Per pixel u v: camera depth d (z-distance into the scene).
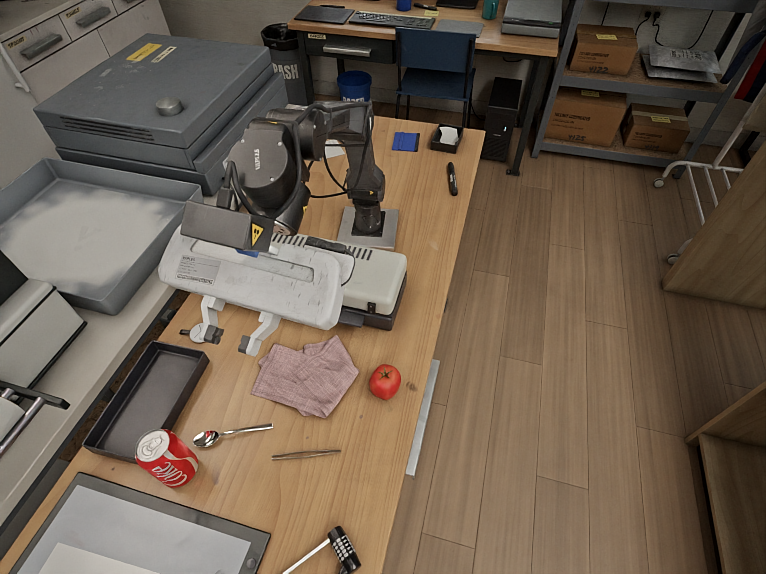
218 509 0.722
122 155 1.197
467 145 1.381
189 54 1.357
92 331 0.948
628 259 2.259
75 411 0.838
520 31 2.204
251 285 0.452
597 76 2.404
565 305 2.076
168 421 0.792
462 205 1.199
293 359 0.889
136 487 0.745
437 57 2.259
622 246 2.319
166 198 1.218
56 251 1.096
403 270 0.924
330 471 0.759
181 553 0.676
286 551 0.683
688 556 1.428
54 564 0.668
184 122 1.106
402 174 1.290
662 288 2.137
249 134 0.422
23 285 0.836
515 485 1.570
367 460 0.770
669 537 1.462
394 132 1.432
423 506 1.529
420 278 1.035
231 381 0.869
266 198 0.430
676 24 2.473
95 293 1.010
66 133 1.191
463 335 1.975
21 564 0.669
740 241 1.824
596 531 1.476
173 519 0.706
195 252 0.475
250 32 3.171
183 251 0.474
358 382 0.865
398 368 0.884
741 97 1.976
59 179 1.280
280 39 3.028
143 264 1.009
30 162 2.120
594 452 1.641
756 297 2.013
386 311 0.883
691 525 1.484
